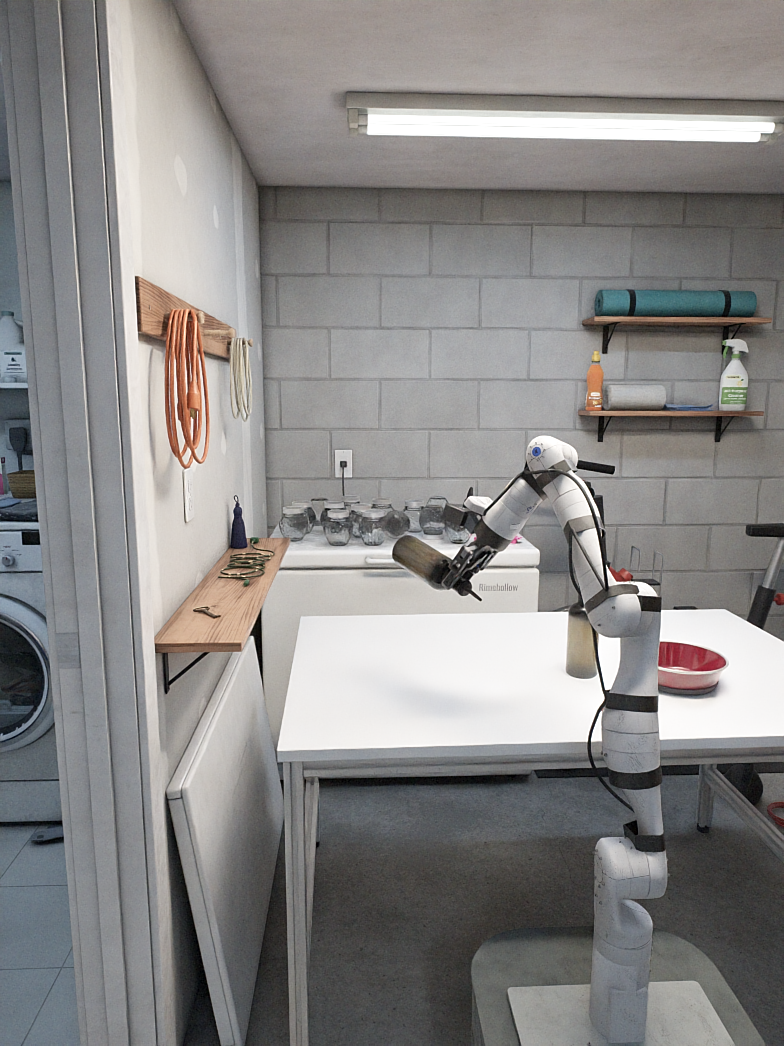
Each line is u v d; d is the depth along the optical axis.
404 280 2.899
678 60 1.756
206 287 1.827
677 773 2.650
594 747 1.372
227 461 2.111
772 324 2.995
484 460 3.035
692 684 1.561
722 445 3.071
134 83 1.239
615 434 3.042
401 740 1.369
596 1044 1.193
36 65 1.055
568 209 2.882
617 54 1.726
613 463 3.062
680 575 3.159
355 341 2.930
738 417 3.054
